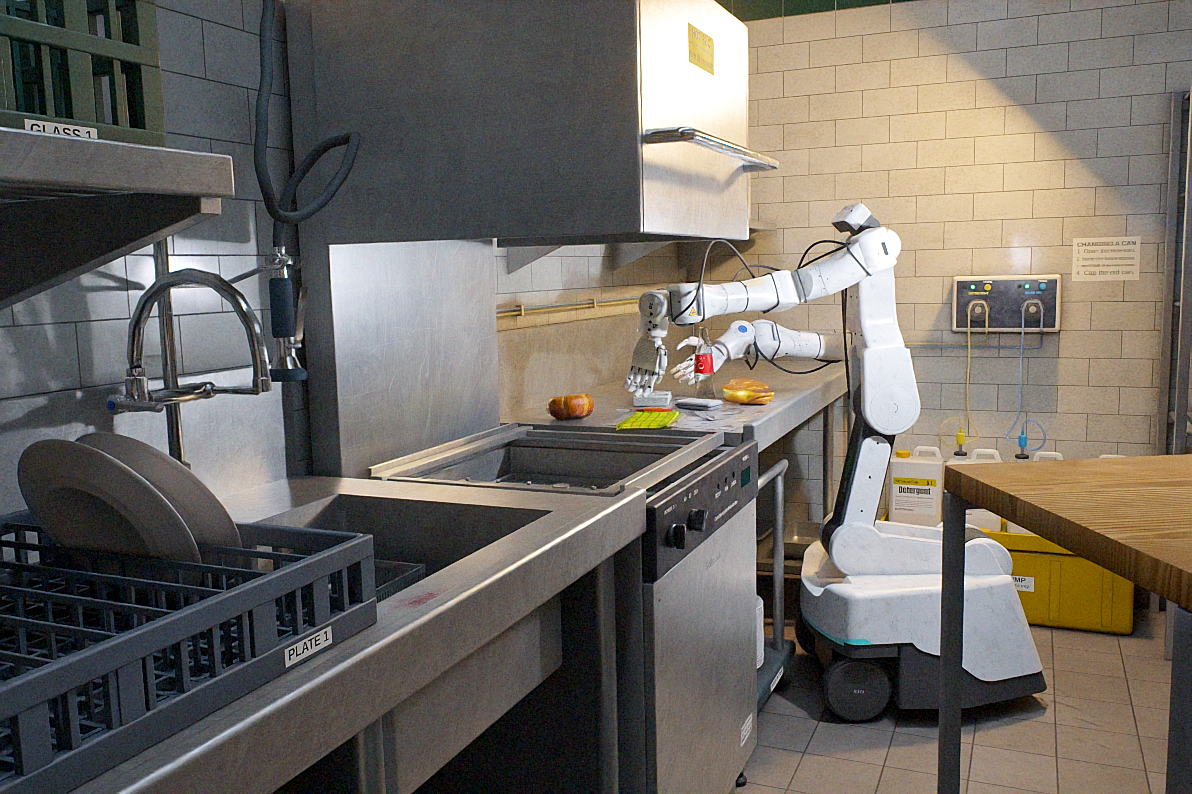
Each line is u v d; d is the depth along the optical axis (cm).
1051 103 353.3
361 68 178.5
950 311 375.3
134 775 73.3
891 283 279.0
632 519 159.9
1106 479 124.6
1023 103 356.8
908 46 369.6
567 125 164.2
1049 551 340.0
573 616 175.0
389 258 206.3
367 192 181.2
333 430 193.4
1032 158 357.9
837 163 384.8
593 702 175.5
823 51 381.7
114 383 157.6
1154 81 340.2
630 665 171.7
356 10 177.4
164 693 89.7
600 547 148.2
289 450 192.0
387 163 178.8
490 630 118.5
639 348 261.3
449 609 110.0
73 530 108.1
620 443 236.8
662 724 174.3
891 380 279.6
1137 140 344.3
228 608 89.8
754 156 194.4
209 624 87.8
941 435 382.1
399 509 171.9
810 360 394.8
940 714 140.1
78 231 106.9
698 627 191.9
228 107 178.1
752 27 391.2
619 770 175.2
